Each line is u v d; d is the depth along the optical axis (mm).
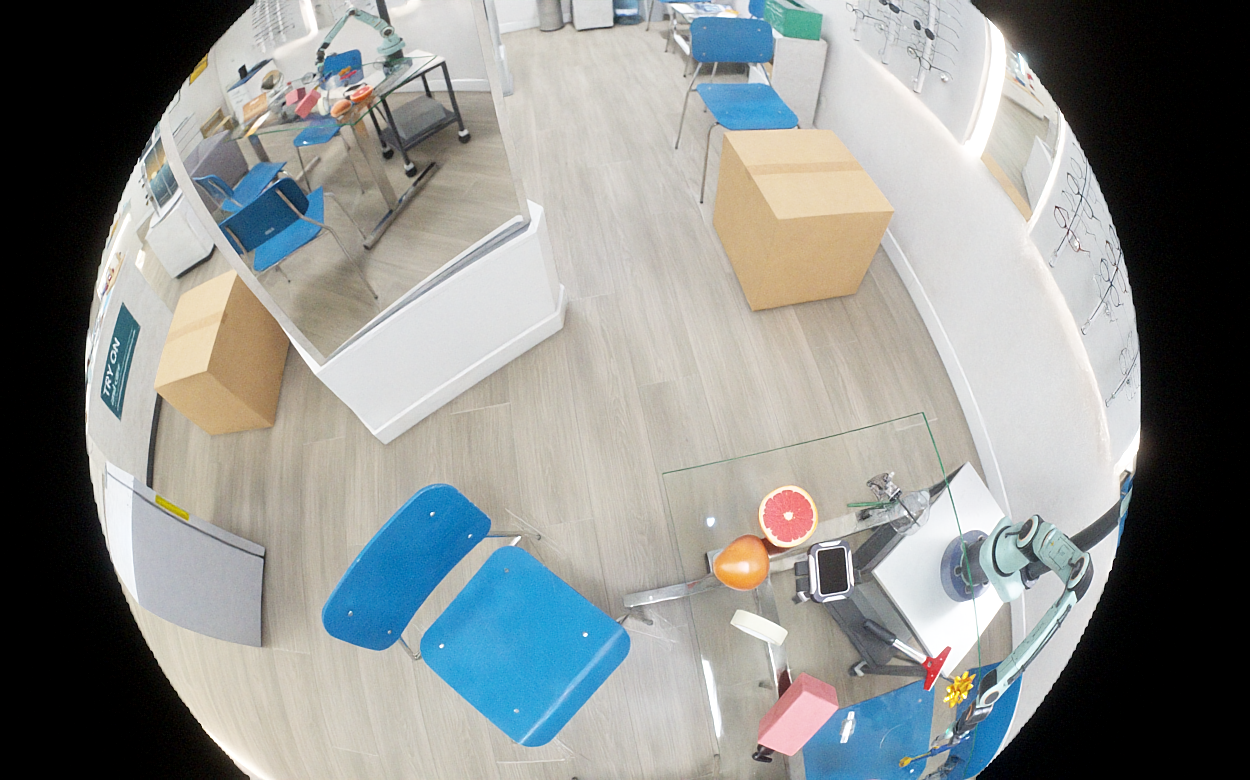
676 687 1372
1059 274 923
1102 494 791
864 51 1550
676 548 1578
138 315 1673
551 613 1094
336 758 1206
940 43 1024
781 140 1707
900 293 1987
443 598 1530
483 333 1719
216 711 1165
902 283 2013
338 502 1691
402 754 1254
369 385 1526
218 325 1480
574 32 3335
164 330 2002
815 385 1809
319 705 1316
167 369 1418
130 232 2407
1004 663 430
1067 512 1024
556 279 1862
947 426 1693
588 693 1014
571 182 2370
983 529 922
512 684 1017
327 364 1337
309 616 1485
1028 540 615
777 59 2001
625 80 2853
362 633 836
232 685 1285
